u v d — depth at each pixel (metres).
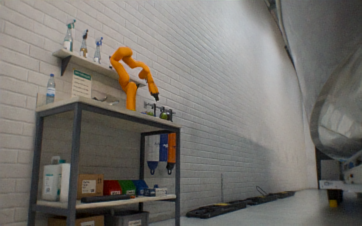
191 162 4.063
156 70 3.541
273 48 8.959
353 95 2.385
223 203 4.597
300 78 3.245
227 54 5.607
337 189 5.036
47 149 2.218
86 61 2.445
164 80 3.670
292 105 10.760
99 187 2.288
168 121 2.646
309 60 2.711
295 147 10.535
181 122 3.931
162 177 3.449
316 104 2.861
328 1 2.128
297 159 10.655
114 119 2.412
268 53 8.367
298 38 2.804
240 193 5.538
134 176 3.031
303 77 3.049
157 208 3.313
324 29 2.297
